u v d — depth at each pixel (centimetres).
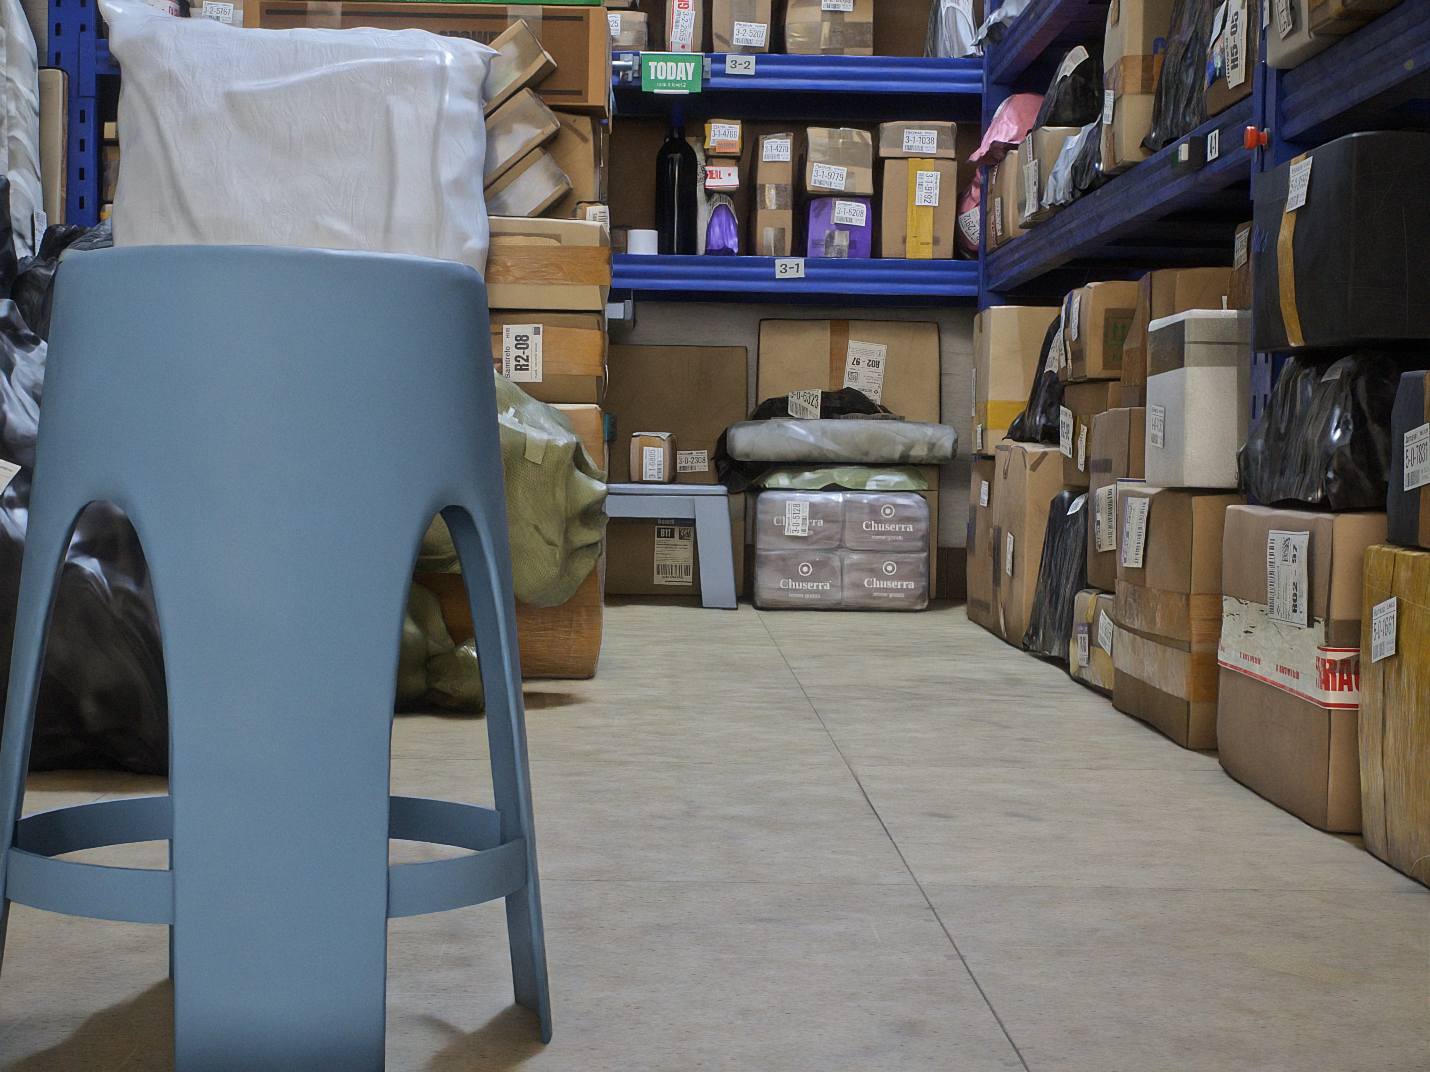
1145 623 247.0
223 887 100.8
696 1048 111.9
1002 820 184.3
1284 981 128.7
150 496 102.4
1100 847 172.3
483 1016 117.5
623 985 124.8
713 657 327.8
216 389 102.3
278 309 102.7
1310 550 185.5
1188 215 321.0
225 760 101.2
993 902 150.1
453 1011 118.4
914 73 427.2
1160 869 163.4
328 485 102.8
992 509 388.2
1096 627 285.1
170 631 101.8
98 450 103.8
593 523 268.4
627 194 472.9
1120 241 359.2
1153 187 276.7
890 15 472.8
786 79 426.9
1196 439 230.2
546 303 305.3
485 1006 119.6
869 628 388.9
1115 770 215.4
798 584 429.0
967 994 124.2
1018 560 350.7
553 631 293.0
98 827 120.2
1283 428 206.6
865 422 437.4
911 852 168.6
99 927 137.6
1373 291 182.1
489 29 323.4
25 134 408.1
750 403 475.3
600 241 305.7
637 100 461.7
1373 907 150.8
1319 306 188.6
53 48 423.6
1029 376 385.8
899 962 131.7
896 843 172.4
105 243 308.1
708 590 430.4
